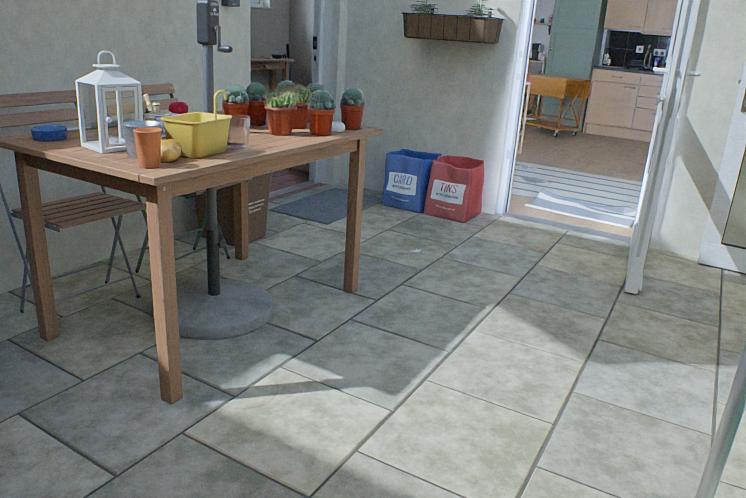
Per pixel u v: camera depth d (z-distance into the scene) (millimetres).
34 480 1477
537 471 1638
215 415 1791
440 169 3838
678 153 3370
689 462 1700
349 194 2549
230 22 3259
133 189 1660
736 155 3092
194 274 2786
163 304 1708
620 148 7134
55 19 2402
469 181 3750
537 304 2699
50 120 2307
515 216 4018
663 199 3477
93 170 1632
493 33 3560
